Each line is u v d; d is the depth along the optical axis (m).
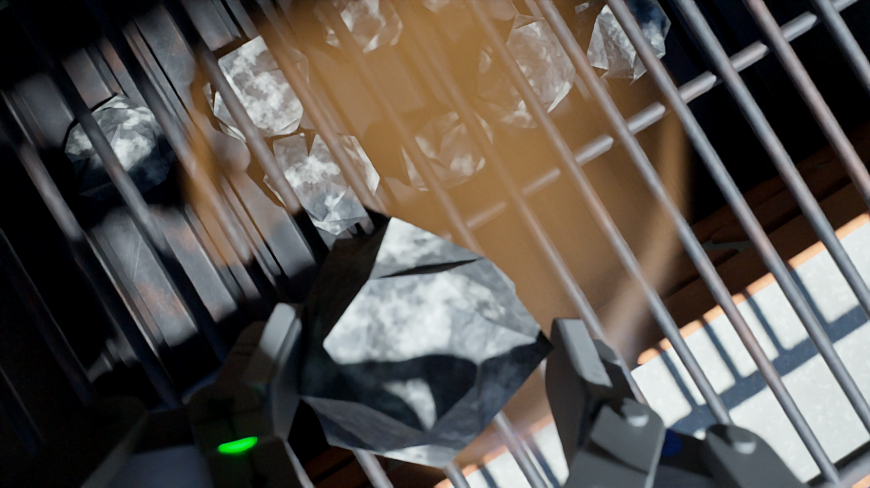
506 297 0.157
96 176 0.393
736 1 0.464
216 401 0.118
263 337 0.144
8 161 0.428
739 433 0.119
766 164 0.460
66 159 0.430
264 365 0.134
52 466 0.102
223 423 0.114
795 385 0.245
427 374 0.143
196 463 0.118
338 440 0.170
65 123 0.431
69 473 0.101
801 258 0.249
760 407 0.244
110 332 0.426
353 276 0.152
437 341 0.144
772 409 0.244
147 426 0.117
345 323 0.141
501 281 0.160
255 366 0.134
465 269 0.152
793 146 0.471
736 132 0.471
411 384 0.142
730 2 0.463
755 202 0.390
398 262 0.149
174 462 0.116
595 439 0.117
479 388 0.149
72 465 0.103
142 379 0.425
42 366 0.402
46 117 0.431
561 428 0.150
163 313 0.428
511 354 0.153
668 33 0.459
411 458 0.174
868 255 0.250
